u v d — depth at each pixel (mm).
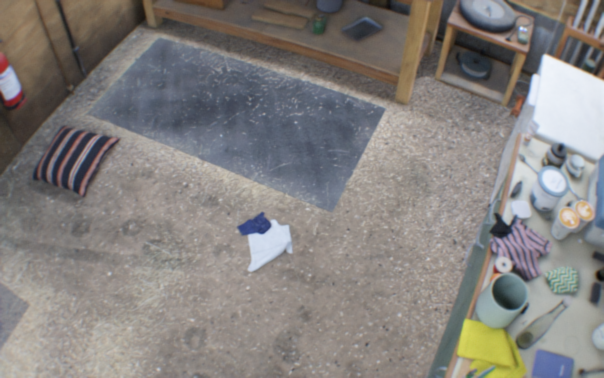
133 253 2674
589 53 2984
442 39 3654
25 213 2809
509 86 3151
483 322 1538
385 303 2526
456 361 1506
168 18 3625
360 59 3182
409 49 2915
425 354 2369
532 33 3249
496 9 3022
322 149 3070
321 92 3341
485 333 1545
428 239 2730
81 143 2907
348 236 2742
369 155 3051
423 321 2467
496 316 1469
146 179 2949
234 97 3316
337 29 3359
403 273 2619
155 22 3723
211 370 2325
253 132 3144
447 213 2824
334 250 2696
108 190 2905
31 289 2530
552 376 1445
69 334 2397
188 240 2722
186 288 2565
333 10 3465
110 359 2335
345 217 2809
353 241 2725
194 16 3494
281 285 2582
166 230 2756
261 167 2994
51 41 2952
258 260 2642
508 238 1721
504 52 3506
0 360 2280
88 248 2686
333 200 2867
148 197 2877
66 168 2807
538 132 2063
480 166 3013
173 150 3073
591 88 2245
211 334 2429
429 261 2656
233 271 2623
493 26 2896
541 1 2956
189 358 2356
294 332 2441
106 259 2650
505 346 1492
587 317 1567
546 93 2203
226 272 2619
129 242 2712
